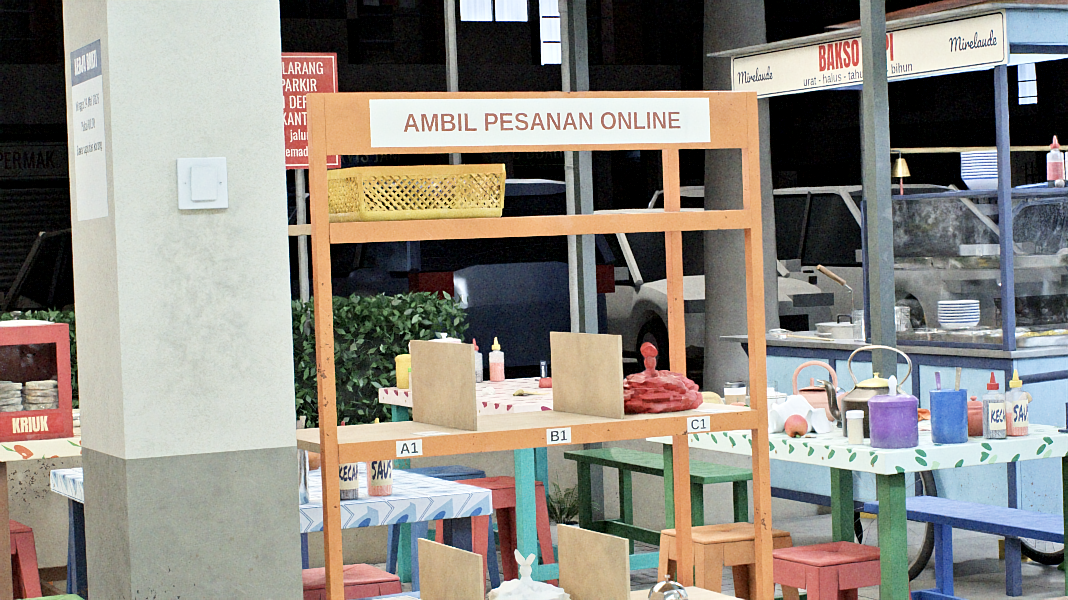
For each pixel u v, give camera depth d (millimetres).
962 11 6958
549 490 8948
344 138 3769
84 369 3741
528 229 3927
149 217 3533
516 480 7132
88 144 3642
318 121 3748
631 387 4194
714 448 5885
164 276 3546
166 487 3550
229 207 3594
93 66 3589
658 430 4053
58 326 6404
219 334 3589
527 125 3927
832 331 8200
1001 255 7000
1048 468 7063
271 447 3631
